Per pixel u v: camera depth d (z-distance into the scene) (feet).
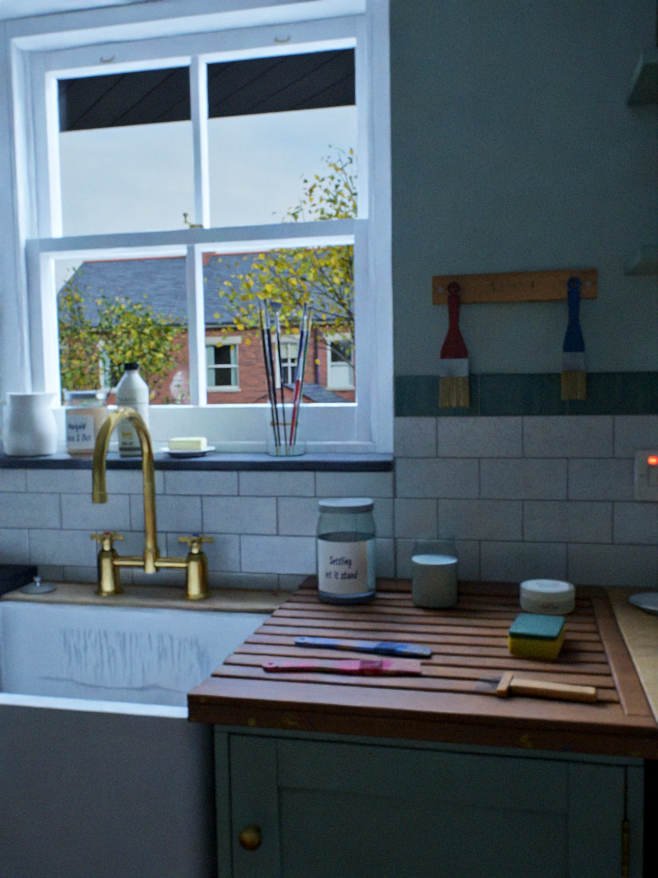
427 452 5.002
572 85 4.681
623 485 4.767
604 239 4.708
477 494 4.955
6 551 5.699
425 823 3.236
